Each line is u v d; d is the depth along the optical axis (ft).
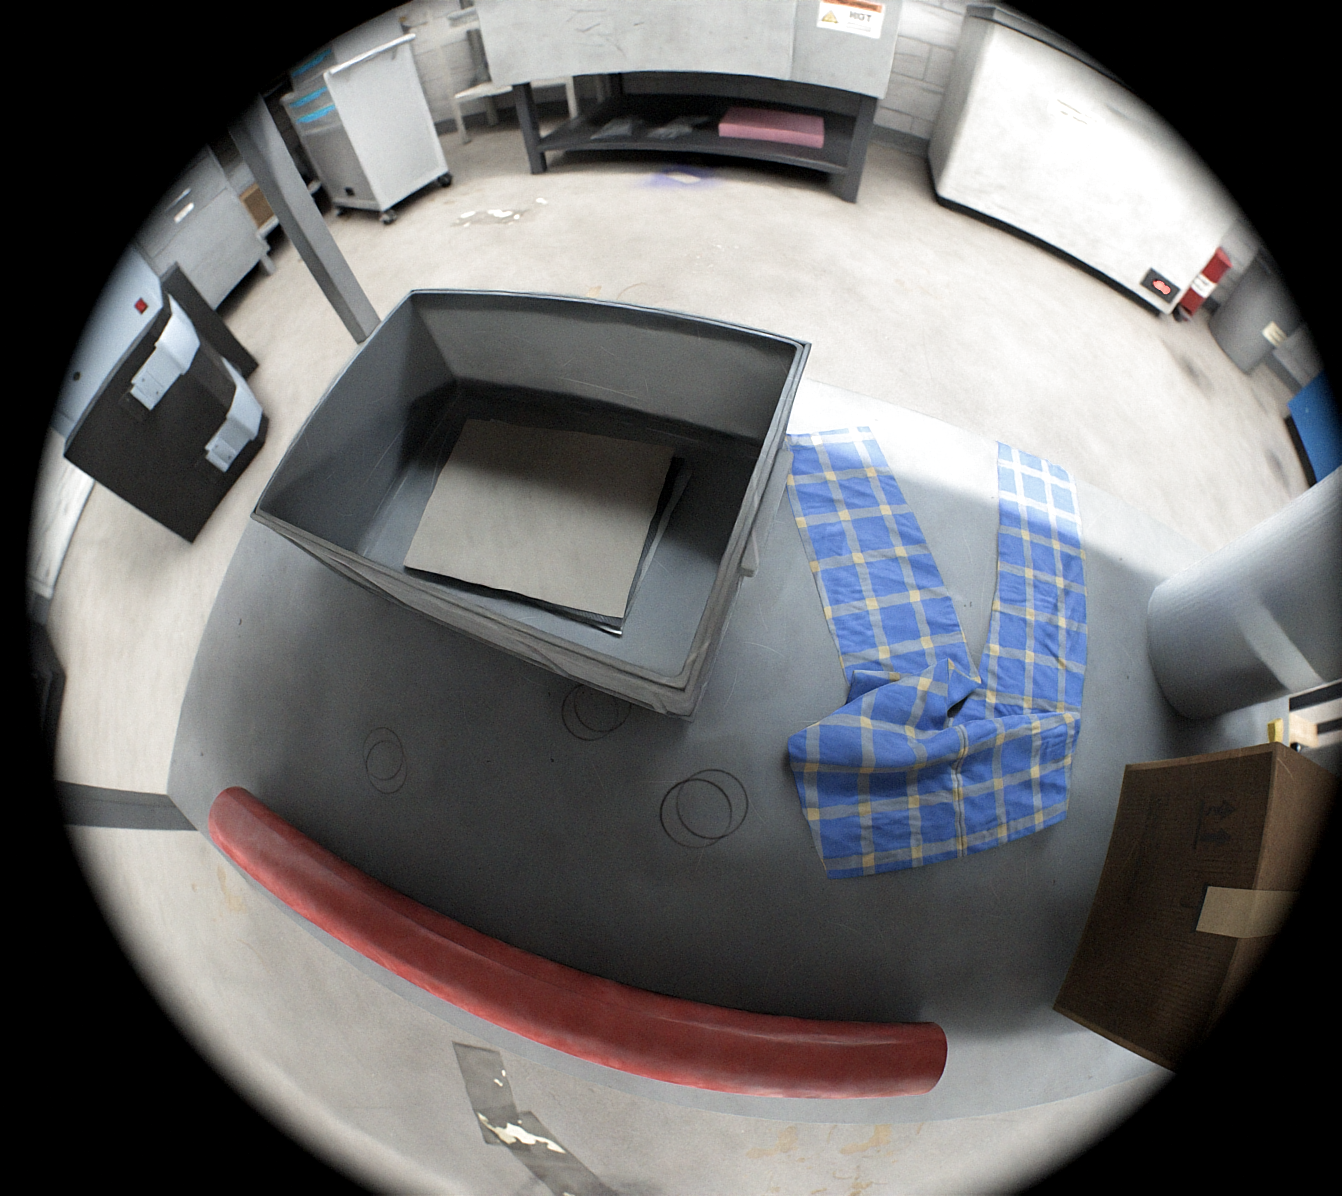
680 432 1.998
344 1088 1.509
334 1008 1.743
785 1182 1.425
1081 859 1.439
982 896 1.431
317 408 1.361
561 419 2.063
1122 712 1.628
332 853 1.368
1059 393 3.127
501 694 1.700
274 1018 1.626
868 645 1.742
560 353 1.745
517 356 1.826
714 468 1.968
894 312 3.333
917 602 1.791
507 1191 1.328
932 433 2.061
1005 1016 1.237
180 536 2.612
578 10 2.075
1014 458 2.016
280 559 1.893
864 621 1.771
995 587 1.818
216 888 1.908
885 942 1.399
